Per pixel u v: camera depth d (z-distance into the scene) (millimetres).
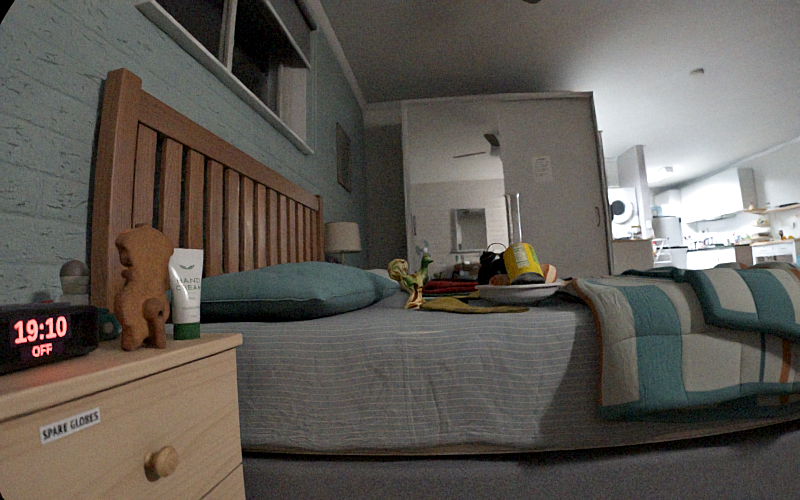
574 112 2948
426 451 614
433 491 599
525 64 3036
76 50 646
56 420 277
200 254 582
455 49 2801
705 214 6620
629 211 5155
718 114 3986
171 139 894
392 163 3641
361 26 2471
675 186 7924
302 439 620
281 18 1692
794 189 4770
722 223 6528
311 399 626
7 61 483
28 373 298
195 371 487
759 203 5550
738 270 591
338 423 619
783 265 705
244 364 639
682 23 2396
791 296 527
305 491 617
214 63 1108
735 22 2294
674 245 5091
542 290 800
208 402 508
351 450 614
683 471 565
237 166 1200
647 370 528
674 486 564
